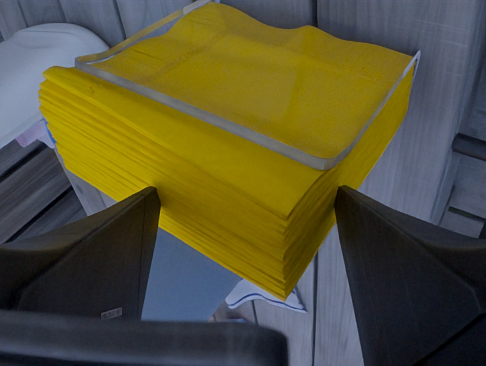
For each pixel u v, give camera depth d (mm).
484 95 714
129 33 318
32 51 318
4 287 56
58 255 74
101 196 586
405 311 87
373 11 196
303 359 536
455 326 65
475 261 61
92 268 89
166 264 263
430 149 228
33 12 383
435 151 227
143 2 286
